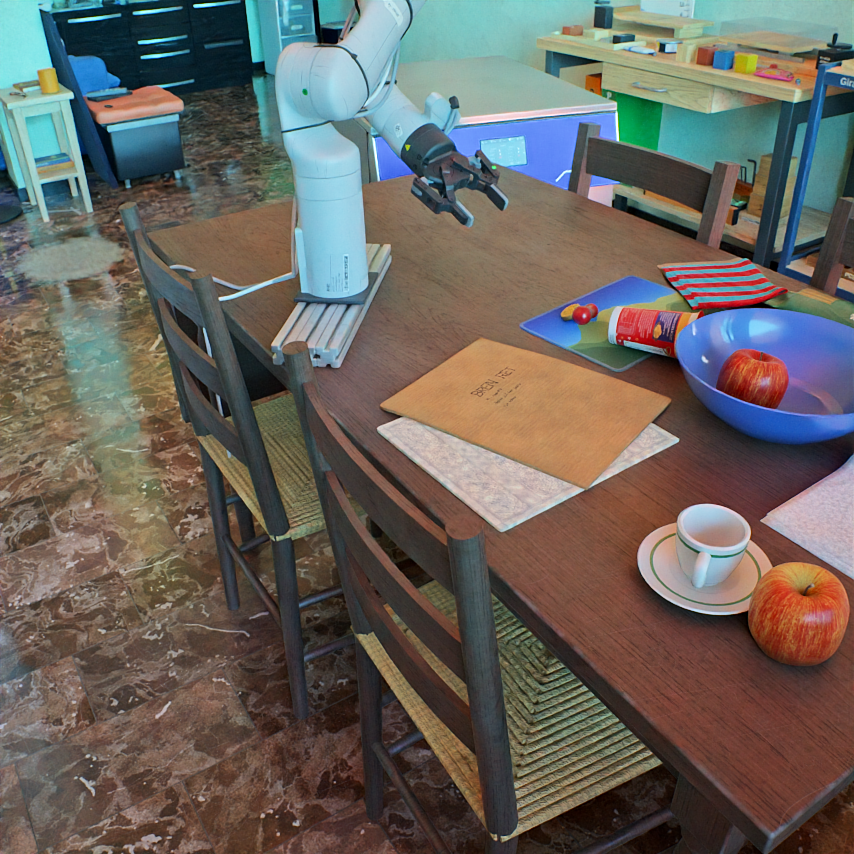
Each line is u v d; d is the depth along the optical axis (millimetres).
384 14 1048
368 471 720
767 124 2890
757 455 895
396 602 796
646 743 732
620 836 1024
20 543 1940
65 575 1846
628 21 3262
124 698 1559
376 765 1263
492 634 675
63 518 2015
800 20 2652
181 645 1668
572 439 915
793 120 2282
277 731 1493
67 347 2772
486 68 2517
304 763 1436
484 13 3989
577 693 1009
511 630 1098
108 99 4189
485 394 998
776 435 864
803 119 2320
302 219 1127
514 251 1396
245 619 1725
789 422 836
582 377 1027
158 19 5793
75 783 1407
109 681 1594
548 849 1293
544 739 955
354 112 1048
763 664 658
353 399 1013
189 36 5962
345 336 1098
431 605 753
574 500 840
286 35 6410
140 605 1764
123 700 1555
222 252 1429
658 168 1568
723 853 657
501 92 2222
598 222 1503
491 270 1331
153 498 2073
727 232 2652
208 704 1545
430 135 1229
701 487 852
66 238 3655
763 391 895
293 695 1481
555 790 903
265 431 1508
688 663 662
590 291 1256
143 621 1725
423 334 1151
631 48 2706
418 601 756
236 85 6372
